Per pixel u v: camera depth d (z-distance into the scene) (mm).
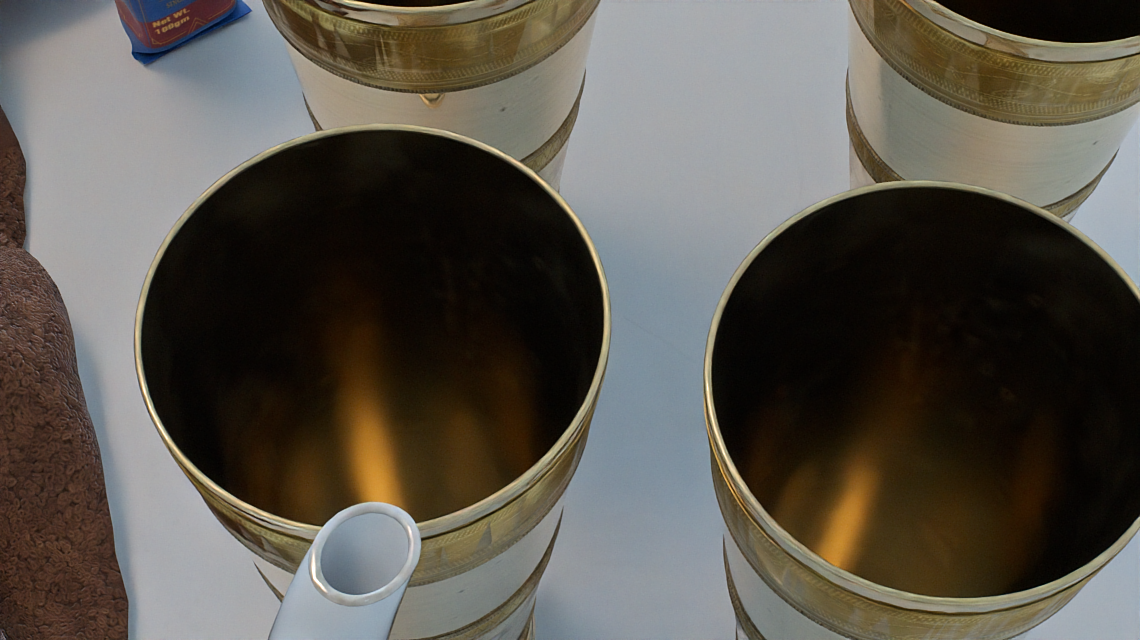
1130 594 503
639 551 510
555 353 409
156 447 524
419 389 454
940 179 458
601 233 560
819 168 572
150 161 572
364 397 453
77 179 569
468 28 405
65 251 556
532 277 401
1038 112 419
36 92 586
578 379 397
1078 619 500
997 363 412
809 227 378
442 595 381
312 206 398
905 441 446
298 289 414
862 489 464
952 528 460
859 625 354
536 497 357
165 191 567
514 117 449
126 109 582
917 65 422
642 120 580
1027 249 383
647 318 546
